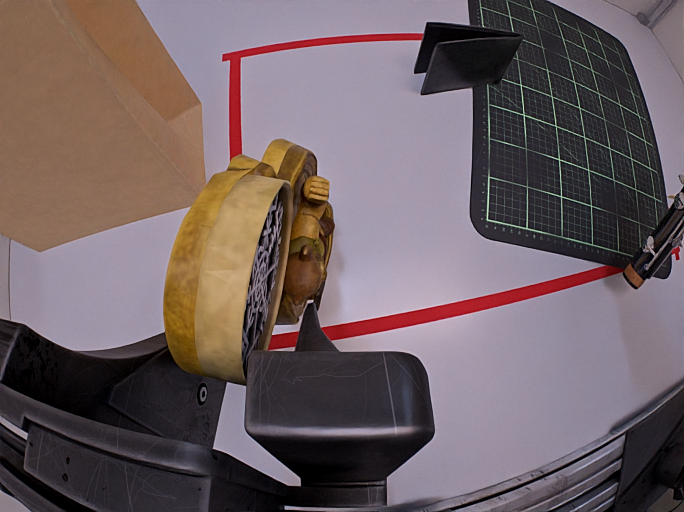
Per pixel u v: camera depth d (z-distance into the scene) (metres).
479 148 0.349
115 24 0.169
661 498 0.646
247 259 0.069
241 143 0.344
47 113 0.143
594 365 0.318
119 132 0.191
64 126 0.161
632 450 0.257
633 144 0.366
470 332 0.321
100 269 0.318
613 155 0.359
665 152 0.374
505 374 0.315
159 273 0.320
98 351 0.071
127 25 0.183
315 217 0.163
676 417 0.262
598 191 0.349
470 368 0.315
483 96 0.361
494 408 0.309
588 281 0.333
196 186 0.304
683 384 0.304
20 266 0.312
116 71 0.161
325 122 0.351
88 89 0.143
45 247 0.311
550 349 0.320
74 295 0.311
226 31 0.371
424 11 0.386
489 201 0.339
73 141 0.178
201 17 0.375
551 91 0.369
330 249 0.260
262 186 0.081
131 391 0.067
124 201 0.281
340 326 0.318
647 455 0.255
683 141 0.384
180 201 0.314
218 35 0.369
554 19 0.399
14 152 0.155
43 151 0.172
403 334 0.319
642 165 0.361
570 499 0.276
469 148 0.352
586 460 0.270
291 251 0.158
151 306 0.314
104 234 0.324
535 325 0.324
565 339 0.322
